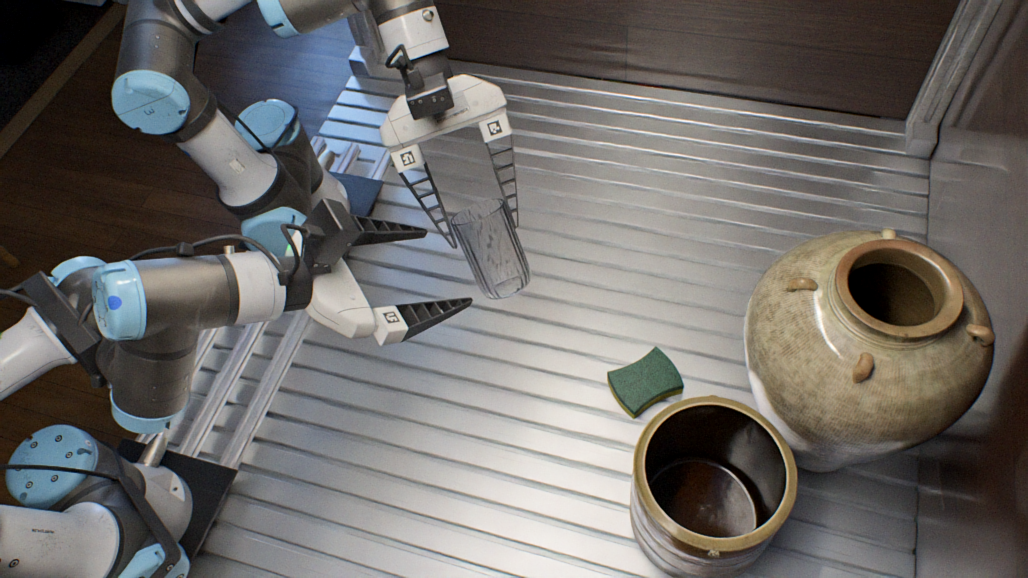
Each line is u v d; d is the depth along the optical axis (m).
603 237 1.184
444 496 0.986
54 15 2.781
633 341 1.093
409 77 0.718
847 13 1.130
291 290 0.673
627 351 1.075
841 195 1.187
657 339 1.081
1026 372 0.705
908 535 0.910
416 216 1.240
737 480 0.954
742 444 0.888
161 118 0.819
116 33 2.756
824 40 1.179
